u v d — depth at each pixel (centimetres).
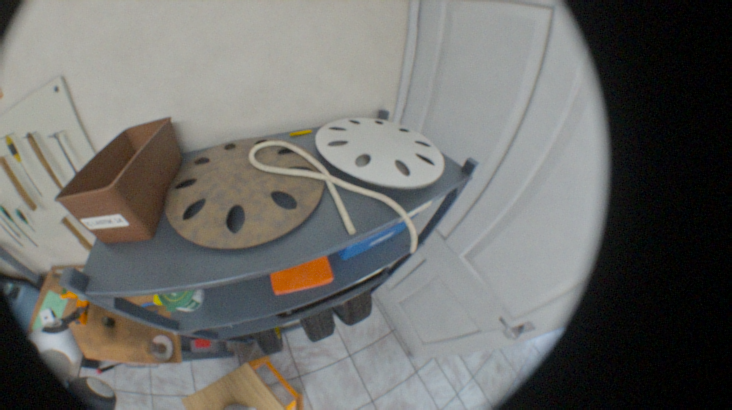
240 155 44.3
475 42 34.2
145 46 32.9
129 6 25.1
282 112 58.0
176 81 41.4
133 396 40.5
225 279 21.9
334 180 36.1
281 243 27.1
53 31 16.6
